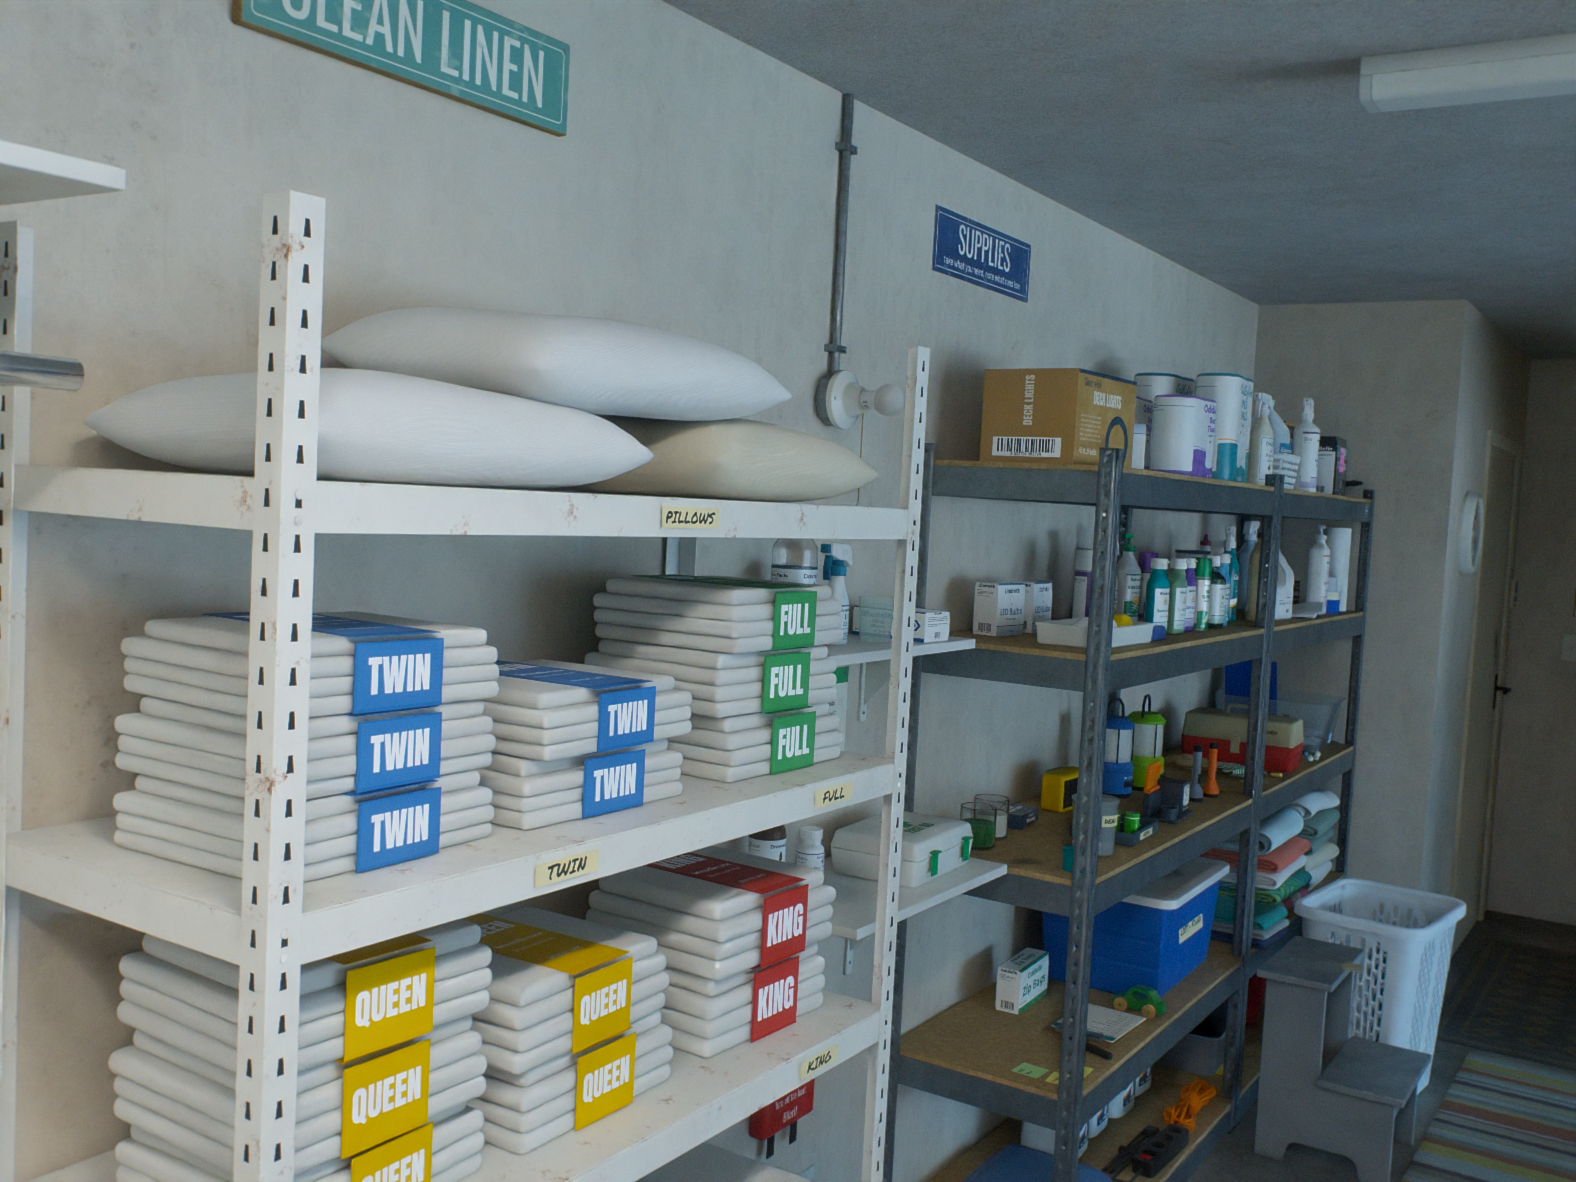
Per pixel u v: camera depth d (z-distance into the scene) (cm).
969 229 323.5
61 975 157.4
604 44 218.8
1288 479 432.0
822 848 272.4
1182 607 352.2
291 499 122.7
